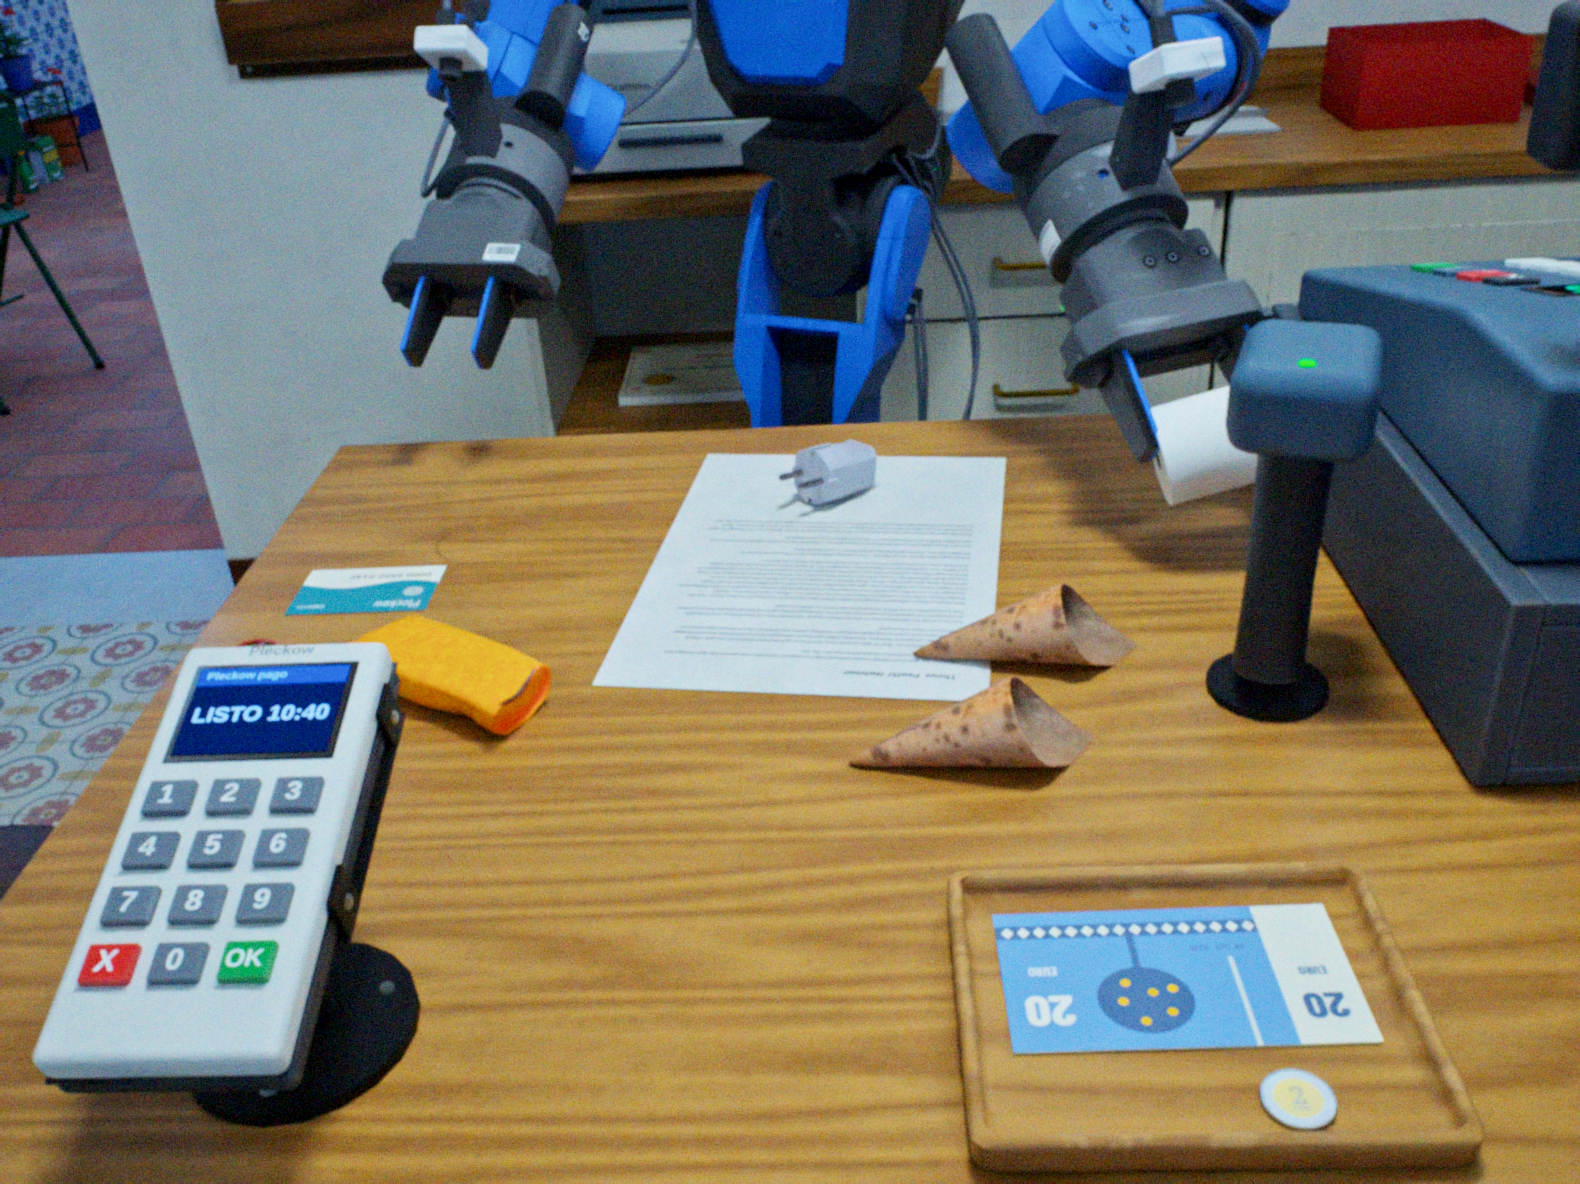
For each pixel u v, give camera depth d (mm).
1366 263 1912
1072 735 697
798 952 581
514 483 993
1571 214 1875
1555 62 542
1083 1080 509
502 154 997
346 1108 525
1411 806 637
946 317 1972
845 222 1410
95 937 471
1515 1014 531
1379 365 636
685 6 2062
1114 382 809
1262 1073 507
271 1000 451
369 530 943
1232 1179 477
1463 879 595
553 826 661
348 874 503
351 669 541
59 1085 456
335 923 490
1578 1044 517
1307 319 889
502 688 720
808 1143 499
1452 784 649
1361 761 668
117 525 3194
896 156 1509
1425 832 622
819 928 592
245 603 865
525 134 1012
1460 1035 524
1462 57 1900
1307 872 584
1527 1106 495
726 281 2405
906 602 818
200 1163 507
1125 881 589
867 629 795
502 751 715
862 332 1427
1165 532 875
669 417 2126
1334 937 560
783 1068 529
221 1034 444
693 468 998
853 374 1437
